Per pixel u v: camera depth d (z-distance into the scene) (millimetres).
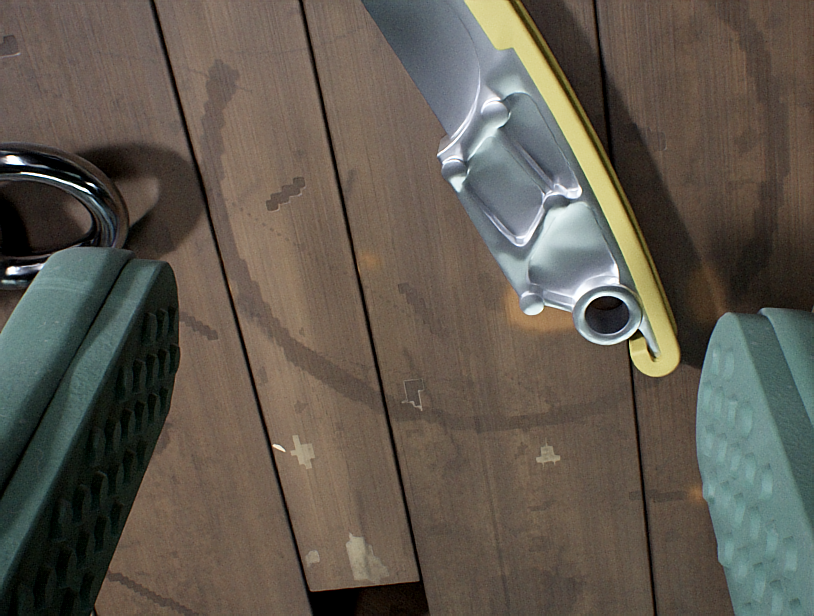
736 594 100
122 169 192
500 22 169
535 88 174
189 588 231
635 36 178
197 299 202
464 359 205
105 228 184
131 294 104
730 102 182
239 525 224
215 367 208
